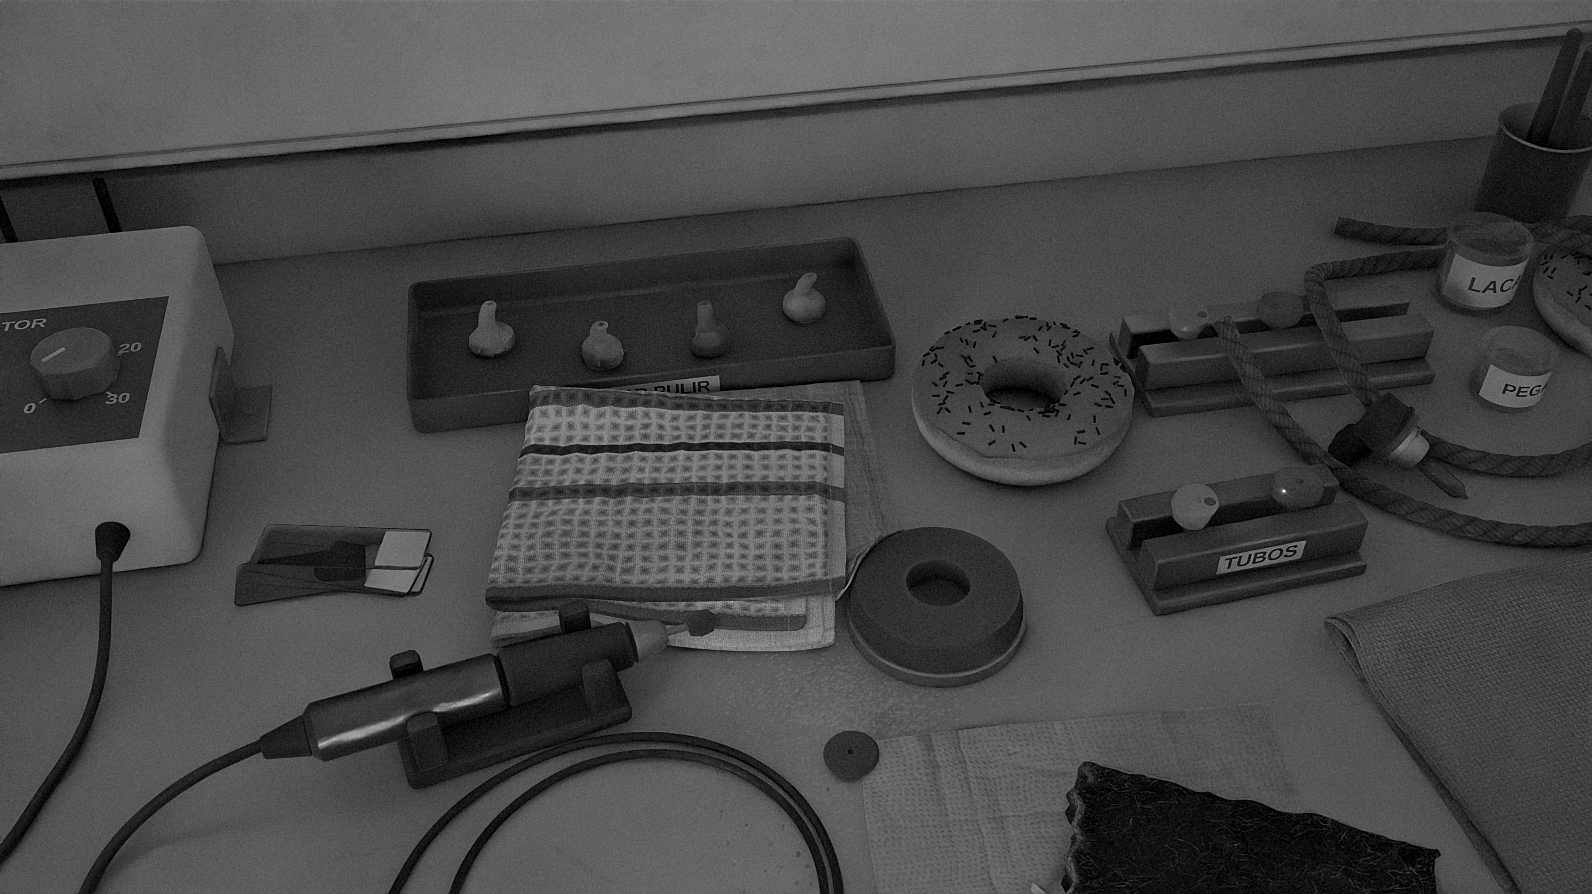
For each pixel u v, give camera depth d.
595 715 0.600
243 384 0.769
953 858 0.561
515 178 0.843
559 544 0.663
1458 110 0.927
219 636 0.644
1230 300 0.820
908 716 0.611
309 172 0.818
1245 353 0.734
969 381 0.715
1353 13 0.827
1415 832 0.570
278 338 0.797
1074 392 0.713
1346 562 0.663
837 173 0.878
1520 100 0.931
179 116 0.746
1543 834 0.563
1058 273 0.839
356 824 0.574
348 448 0.733
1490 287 0.793
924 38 0.791
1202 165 0.922
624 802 0.581
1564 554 0.678
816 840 0.568
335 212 0.837
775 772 0.586
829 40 0.782
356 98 0.757
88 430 0.627
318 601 0.659
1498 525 0.678
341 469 0.721
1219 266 0.843
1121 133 0.895
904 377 0.772
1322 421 0.745
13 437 0.624
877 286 0.830
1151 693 0.620
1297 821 0.554
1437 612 0.633
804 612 0.638
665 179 0.860
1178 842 0.548
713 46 0.772
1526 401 0.741
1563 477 0.715
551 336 0.795
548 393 0.724
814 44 0.782
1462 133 0.940
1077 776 0.576
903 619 0.620
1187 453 0.728
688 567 0.655
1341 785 0.586
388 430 0.742
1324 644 0.639
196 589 0.664
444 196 0.842
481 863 0.561
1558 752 0.590
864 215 0.882
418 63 0.750
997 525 0.692
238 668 0.631
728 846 0.566
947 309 0.814
